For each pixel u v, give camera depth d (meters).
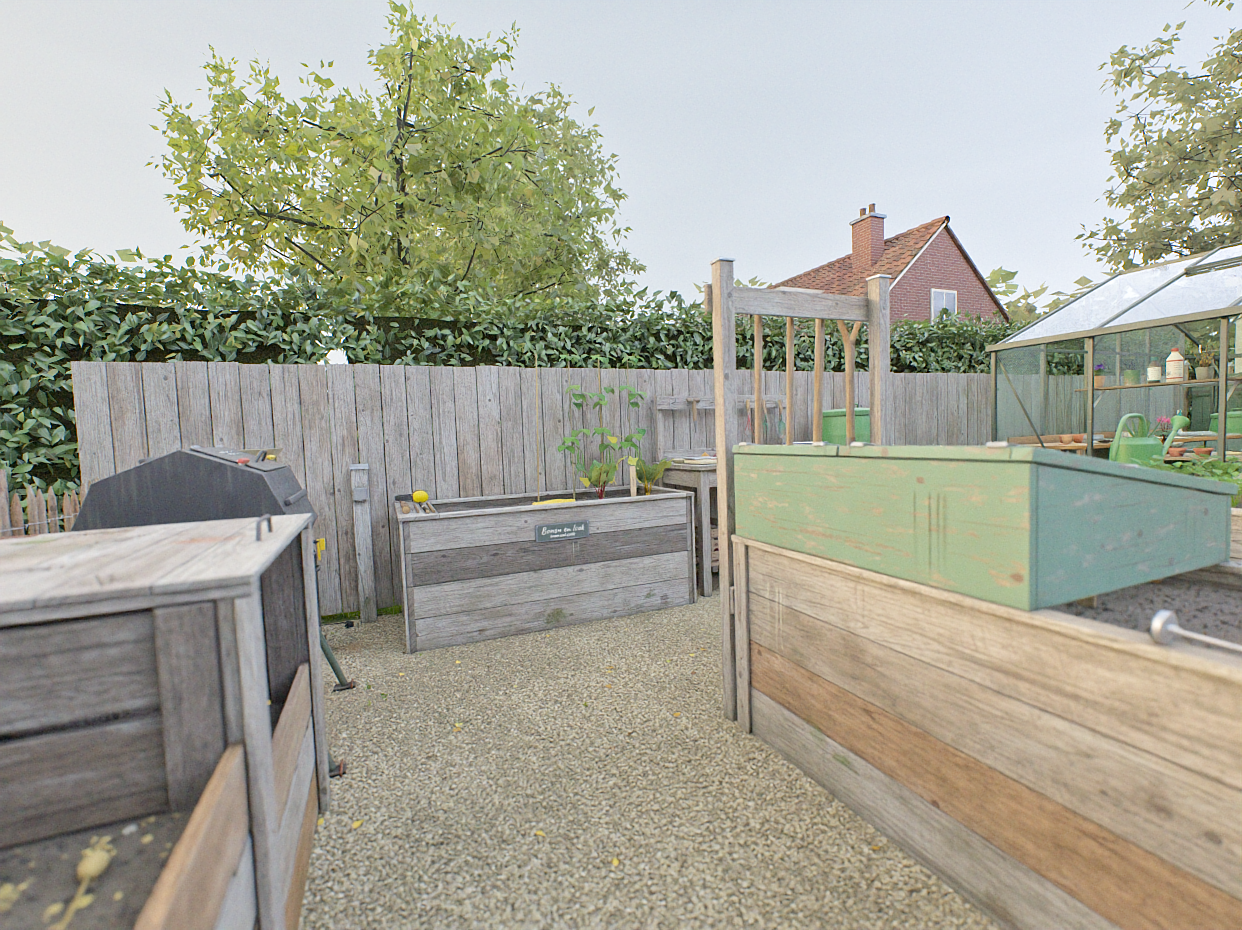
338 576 3.508
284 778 1.228
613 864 1.444
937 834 1.360
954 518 1.260
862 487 1.497
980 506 1.203
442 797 1.748
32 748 0.834
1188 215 20.827
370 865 1.481
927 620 1.352
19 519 1.928
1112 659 1.008
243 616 0.912
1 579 0.942
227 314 4.701
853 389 2.461
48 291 4.134
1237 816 0.867
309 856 1.479
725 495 2.088
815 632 1.712
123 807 0.880
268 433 3.330
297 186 6.791
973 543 1.222
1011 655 1.172
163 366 3.116
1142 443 2.875
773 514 1.848
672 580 3.555
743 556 2.011
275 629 1.622
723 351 2.056
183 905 0.640
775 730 1.924
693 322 6.270
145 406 3.094
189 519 1.766
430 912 1.321
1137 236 21.694
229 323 4.562
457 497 3.780
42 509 2.063
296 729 1.406
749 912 1.295
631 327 6.003
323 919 1.318
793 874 1.396
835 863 1.427
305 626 1.675
